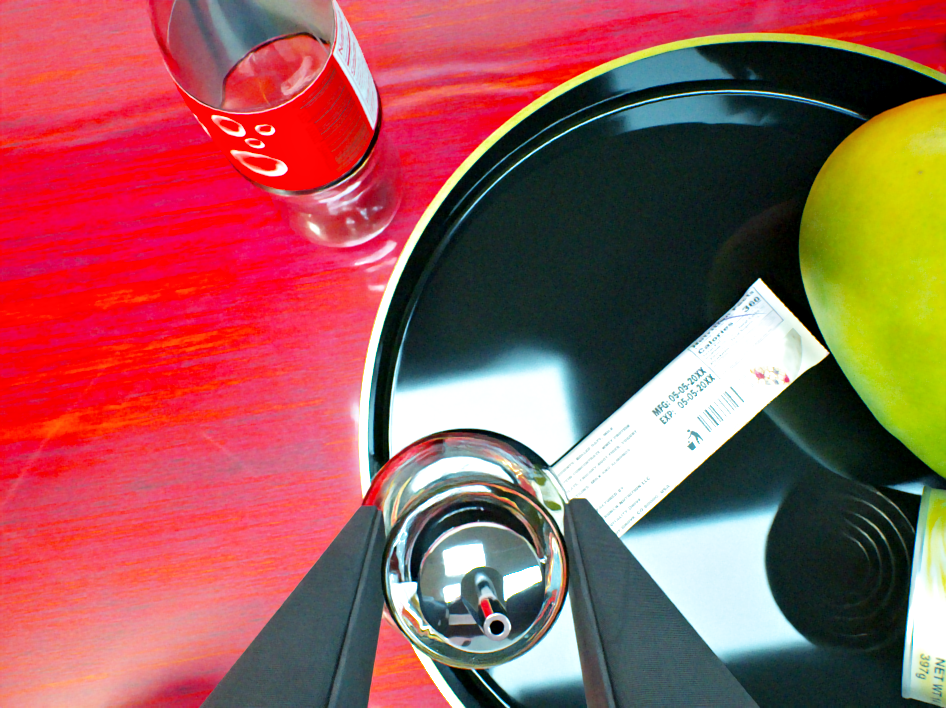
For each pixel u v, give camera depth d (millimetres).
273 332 332
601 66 302
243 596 319
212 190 340
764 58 315
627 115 339
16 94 347
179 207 340
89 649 317
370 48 348
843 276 256
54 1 352
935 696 256
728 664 310
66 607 319
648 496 306
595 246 332
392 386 325
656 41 347
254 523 322
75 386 330
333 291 334
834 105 338
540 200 335
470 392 325
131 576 320
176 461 326
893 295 243
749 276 330
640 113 339
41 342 333
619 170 336
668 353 326
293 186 249
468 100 344
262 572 320
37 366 332
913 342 244
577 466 308
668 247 332
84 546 322
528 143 330
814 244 268
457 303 329
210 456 326
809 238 271
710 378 309
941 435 259
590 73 301
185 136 344
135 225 339
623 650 107
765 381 309
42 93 347
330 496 323
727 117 339
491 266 331
